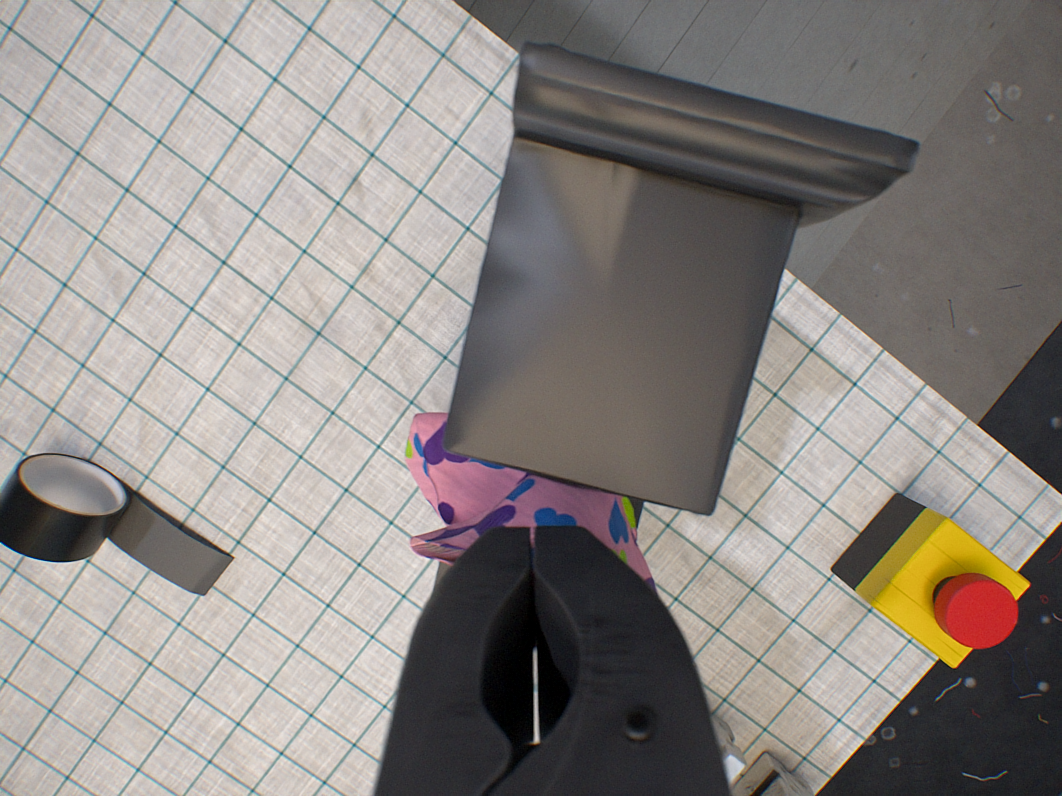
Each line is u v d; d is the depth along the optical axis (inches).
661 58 43.33
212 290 15.55
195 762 17.19
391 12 14.72
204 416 15.96
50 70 14.89
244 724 17.04
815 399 15.87
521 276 7.32
